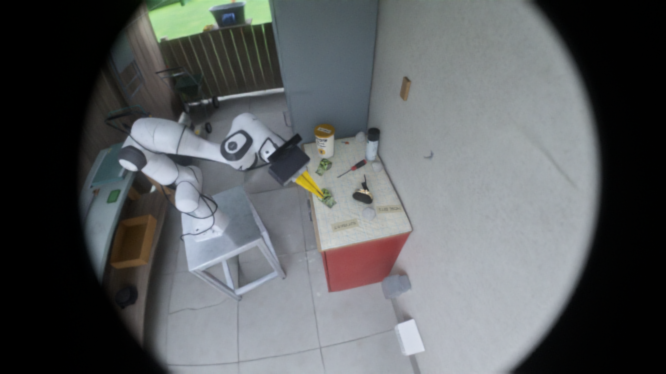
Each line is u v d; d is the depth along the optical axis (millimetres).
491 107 519
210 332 1500
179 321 1532
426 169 882
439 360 982
